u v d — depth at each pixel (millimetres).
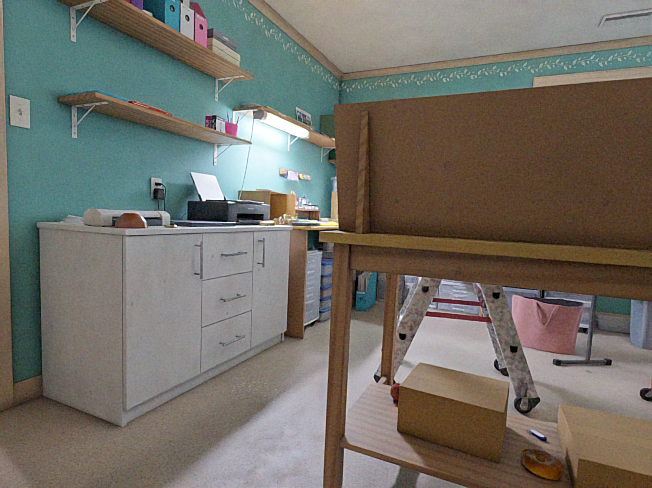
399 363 1864
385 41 3414
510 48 3445
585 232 836
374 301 3700
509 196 881
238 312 2040
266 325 2297
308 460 1320
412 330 1838
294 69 3403
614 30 3050
